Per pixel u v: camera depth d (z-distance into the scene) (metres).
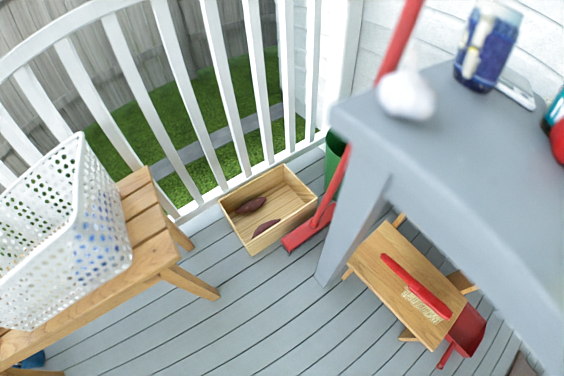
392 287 0.550
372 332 0.651
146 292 0.749
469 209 0.135
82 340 0.573
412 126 0.195
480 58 0.211
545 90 0.290
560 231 0.109
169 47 0.418
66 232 0.212
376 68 0.756
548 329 0.078
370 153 0.203
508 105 0.243
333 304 0.728
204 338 0.654
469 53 0.195
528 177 0.151
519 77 0.297
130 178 0.527
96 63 1.259
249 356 0.620
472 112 0.218
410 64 0.163
